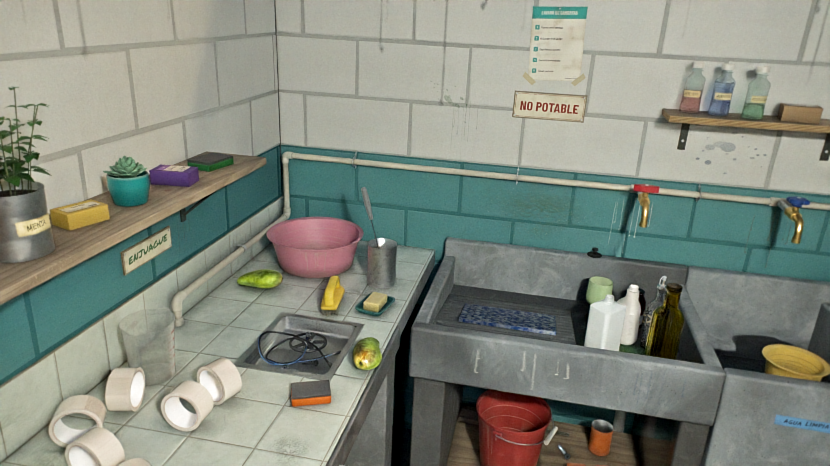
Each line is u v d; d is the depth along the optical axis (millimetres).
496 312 2043
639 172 2131
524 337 1876
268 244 2342
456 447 2267
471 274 2336
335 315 1854
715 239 2154
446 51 2128
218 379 1398
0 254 1056
